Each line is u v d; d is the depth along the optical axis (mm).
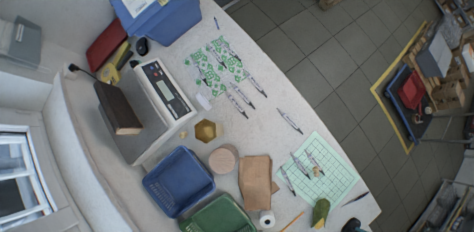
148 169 641
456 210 897
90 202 358
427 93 1523
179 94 626
